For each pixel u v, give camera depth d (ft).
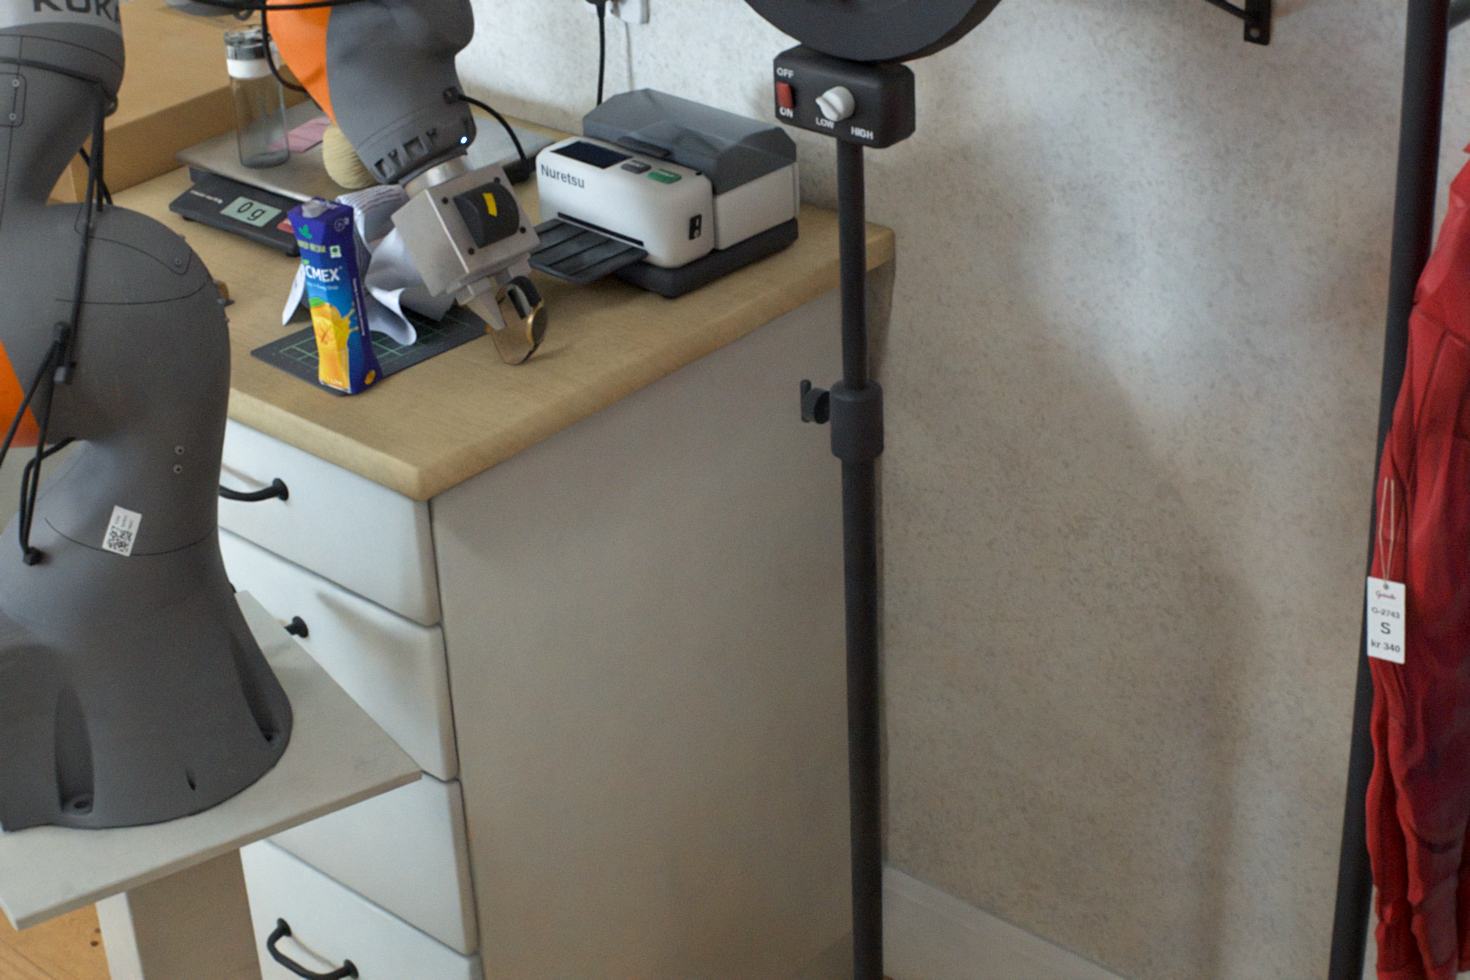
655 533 7.692
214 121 8.849
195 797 6.393
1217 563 7.661
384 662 7.316
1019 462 8.056
